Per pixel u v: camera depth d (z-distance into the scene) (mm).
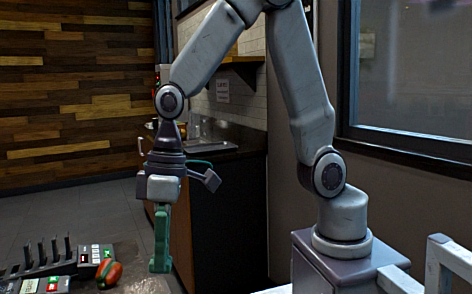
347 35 1571
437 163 1148
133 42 5349
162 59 5301
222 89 2915
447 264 454
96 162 5312
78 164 5197
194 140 2715
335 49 1590
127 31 5294
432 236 483
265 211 2344
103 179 5378
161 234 505
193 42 523
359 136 1559
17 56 4691
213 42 528
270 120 2218
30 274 1070
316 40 1689
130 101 5440
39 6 4731
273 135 2200
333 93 1631
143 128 3551
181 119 3768
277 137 2155
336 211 625
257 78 2316
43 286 873
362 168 1500
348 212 621
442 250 460
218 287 2245
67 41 4936
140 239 3351
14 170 4832
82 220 3883
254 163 2257
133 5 5285
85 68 5085
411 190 1276
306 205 1926
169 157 511
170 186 500
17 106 4752
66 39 4927
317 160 603
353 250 619
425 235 1239
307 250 676
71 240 3389
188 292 2264
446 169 1143
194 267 2147
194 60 524
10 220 3974
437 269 474
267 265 2409
